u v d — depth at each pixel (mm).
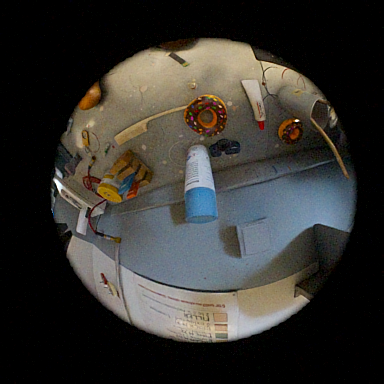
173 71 90
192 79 114
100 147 191
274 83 95
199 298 173
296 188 246
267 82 100
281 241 197
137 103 134
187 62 74
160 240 324
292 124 158
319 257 99
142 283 231
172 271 250
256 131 228
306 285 64
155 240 330
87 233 504
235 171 330
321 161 204
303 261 132
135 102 130
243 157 314
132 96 114
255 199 288
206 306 151
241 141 260
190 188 184
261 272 175
